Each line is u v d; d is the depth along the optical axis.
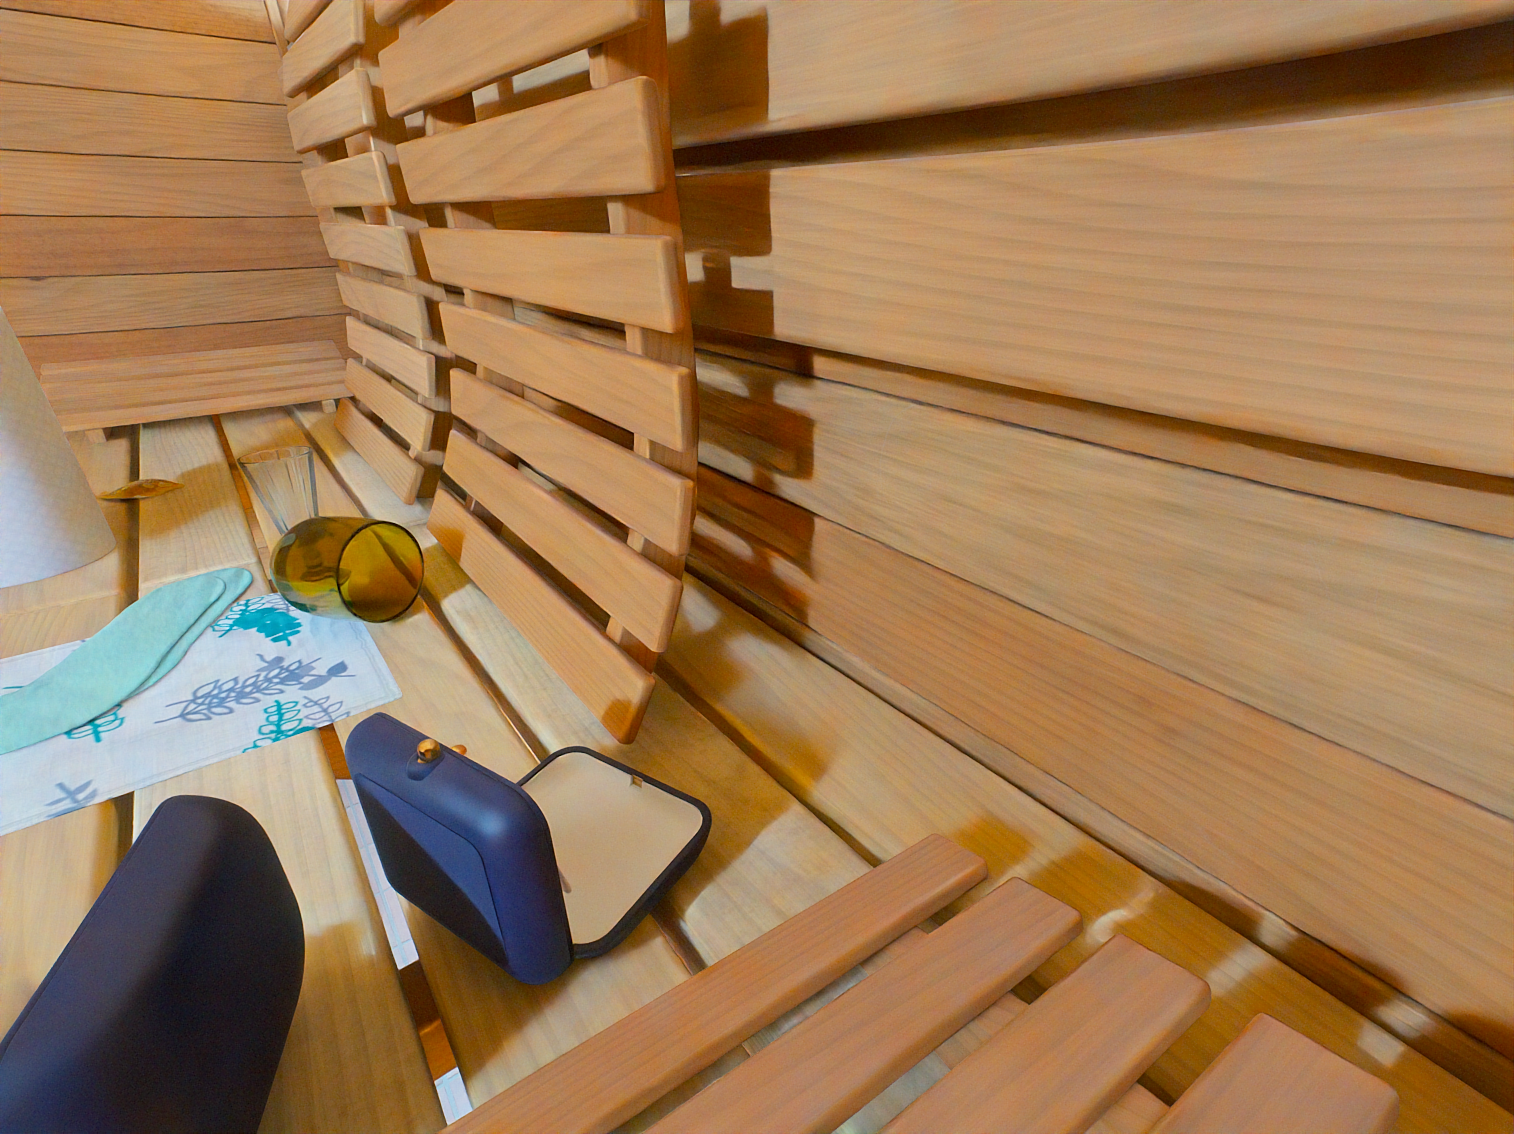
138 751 0.444
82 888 0.358
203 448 1.021
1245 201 0.218
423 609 0.596
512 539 0.744
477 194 0.479
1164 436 0.294
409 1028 0.293
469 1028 0.290
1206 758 0.319
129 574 0.696
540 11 0.346
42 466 0.649
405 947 1.398
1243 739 0.303
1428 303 0.194
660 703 0.477
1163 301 0.244
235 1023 0.225
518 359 0.520
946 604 0.418
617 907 0.327
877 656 0.481
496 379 0.629
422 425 0.749
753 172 0.391
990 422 0.361
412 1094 0.270
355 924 0.334
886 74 0.304
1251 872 0.317
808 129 0.355
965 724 0.436
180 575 0.665
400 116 0.568
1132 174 0.240
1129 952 0.251
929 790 0.401
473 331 0.584
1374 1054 0.277
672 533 0.390
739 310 0.429
